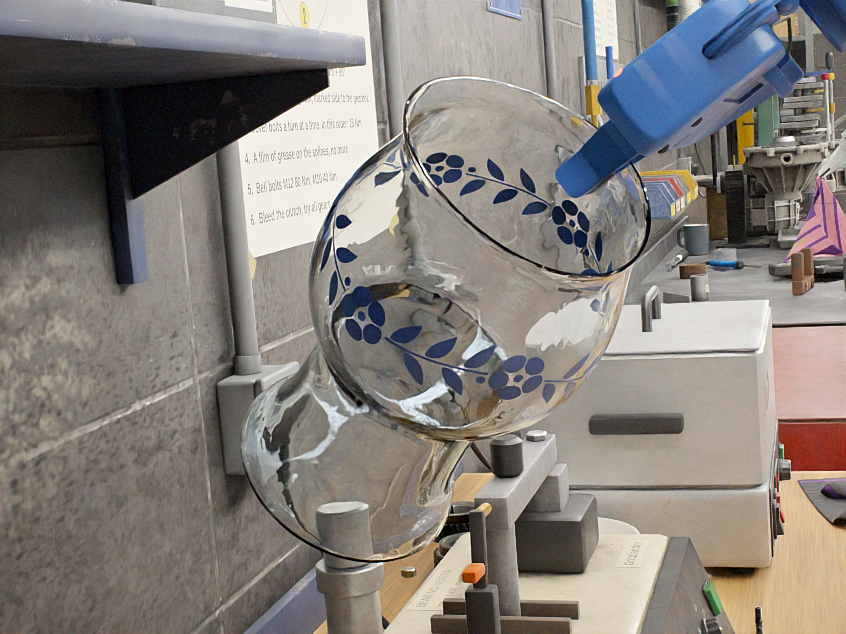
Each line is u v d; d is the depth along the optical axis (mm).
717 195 4749
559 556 1074
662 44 569
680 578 1066
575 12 2993
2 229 850
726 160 7339
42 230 894
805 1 614
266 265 1256
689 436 1314
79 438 929
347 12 1502
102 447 958
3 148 855
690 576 1100
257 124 951
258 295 1236
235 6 797
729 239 4505
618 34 3662
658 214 3047
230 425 1140
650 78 571
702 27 566
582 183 660
